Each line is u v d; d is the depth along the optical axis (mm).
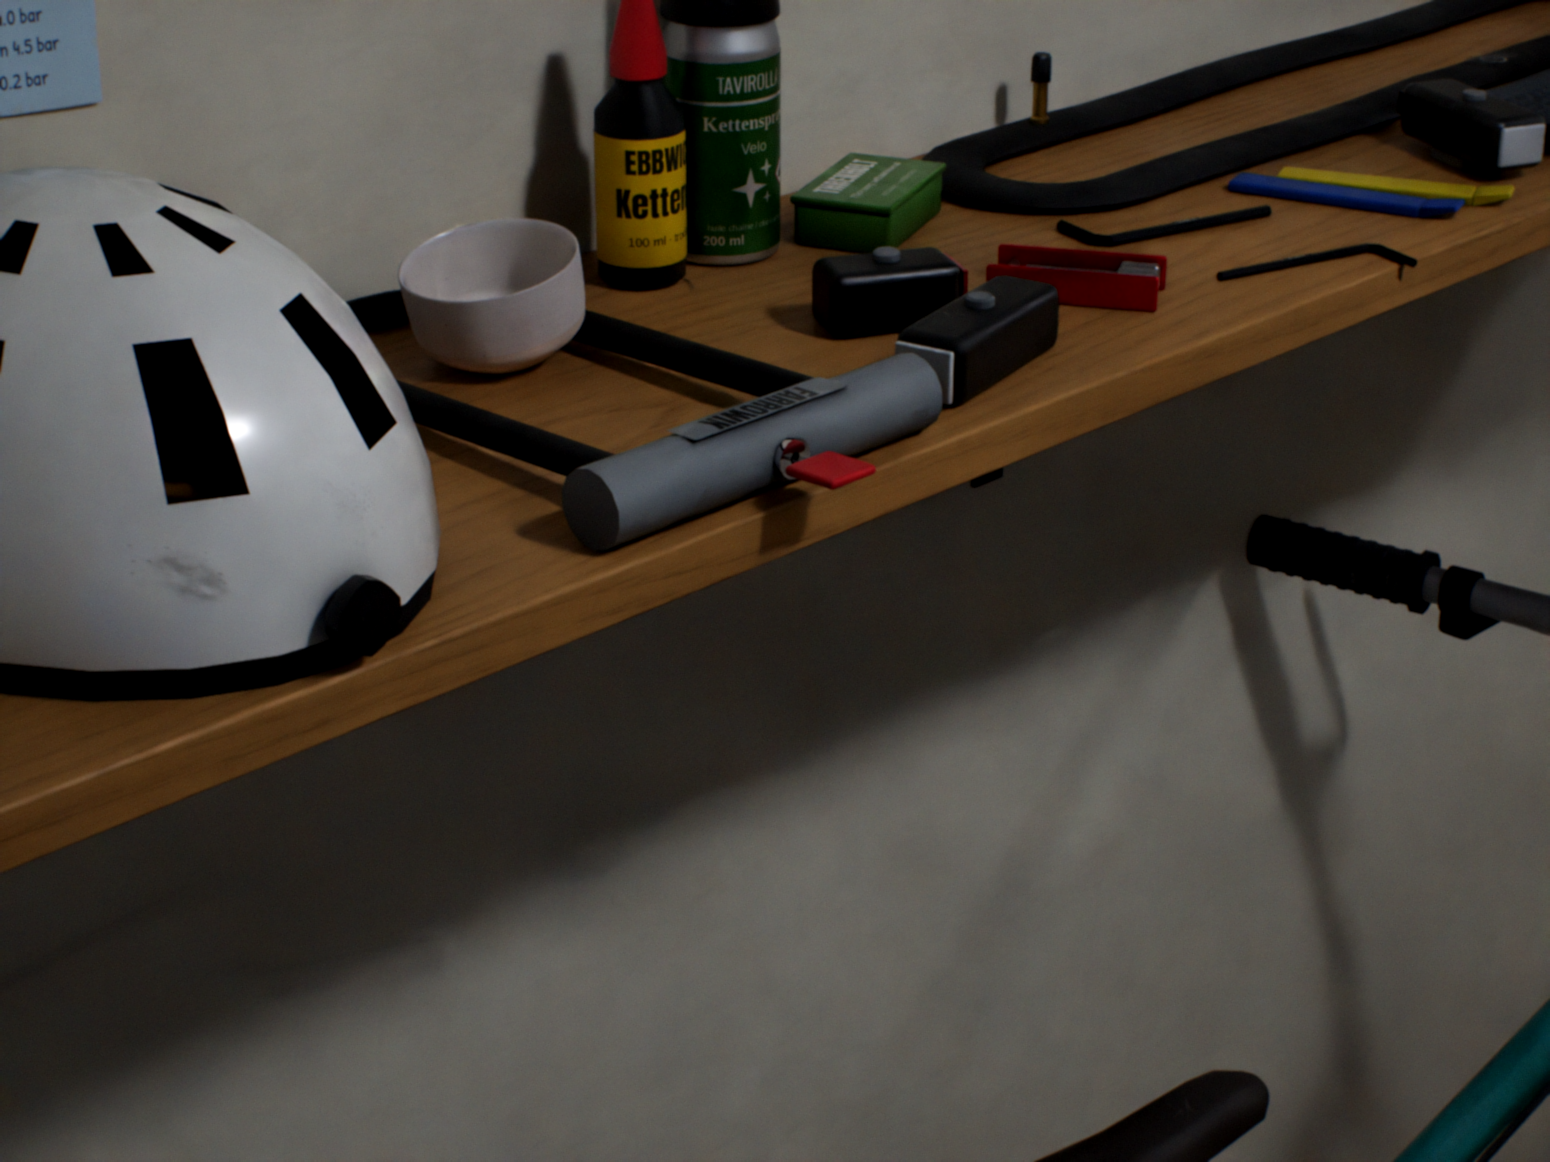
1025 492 1670
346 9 1230
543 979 1497
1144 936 1903
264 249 991
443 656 988
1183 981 1955
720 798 1555
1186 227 1392
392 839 1391
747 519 1079
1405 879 2140
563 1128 1542
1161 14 1630
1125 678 1799
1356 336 1874
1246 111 1593
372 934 1400
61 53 1136
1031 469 1667
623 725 1484
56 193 980
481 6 1281
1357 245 1363
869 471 1074
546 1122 1531
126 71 1162
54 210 970
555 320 1195
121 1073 1312
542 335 1194
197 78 1187
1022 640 1710
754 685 1548
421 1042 1446
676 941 1564
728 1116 1641
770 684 1557
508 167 1320
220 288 956
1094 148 1526
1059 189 1422
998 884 1765
